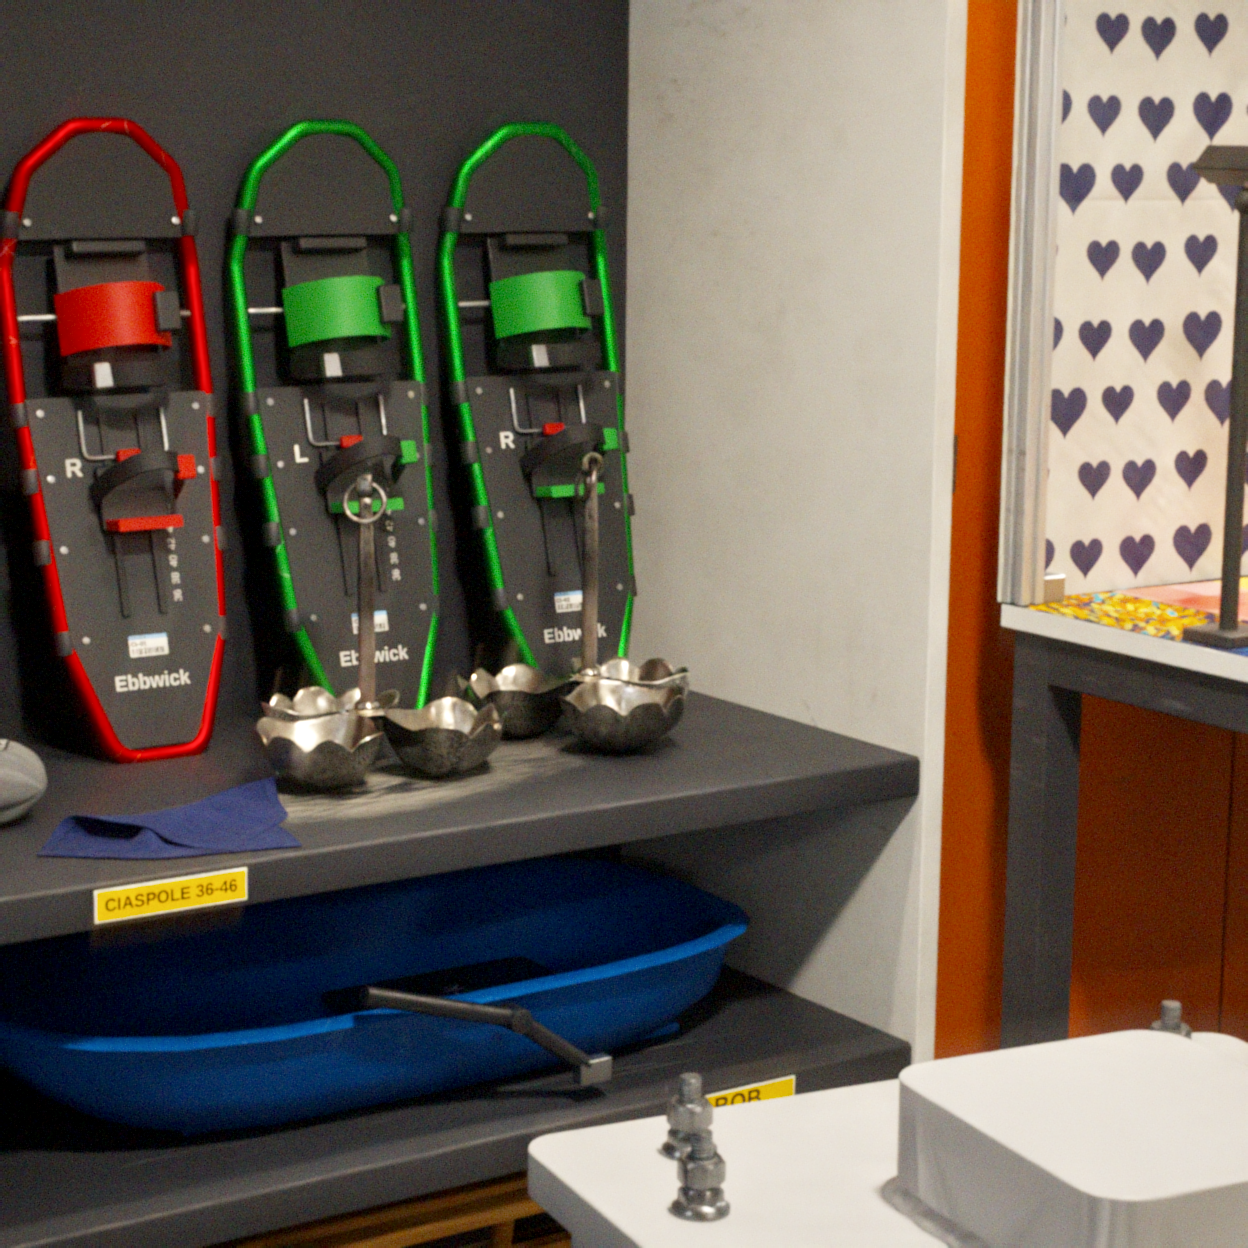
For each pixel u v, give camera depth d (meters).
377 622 2.911
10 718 2.823
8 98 2.722
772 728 2.935
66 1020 2.770
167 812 2.469
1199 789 3.181
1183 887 3.191
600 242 3.103
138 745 2.752
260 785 2.594
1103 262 2.789
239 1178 2.479
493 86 3.027
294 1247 2.631
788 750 2.833
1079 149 2.748
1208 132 2.842
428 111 2.987
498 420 3.016
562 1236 3.204
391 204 2.946
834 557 2.900
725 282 3.011
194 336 2.829
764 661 3.017
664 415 3.128
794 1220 1.293
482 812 2.566
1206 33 2.819
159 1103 2.496
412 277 2.972
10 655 2.812
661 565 3.160
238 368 2.860
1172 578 2.912
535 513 3.031
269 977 2.918
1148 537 2.883
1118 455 2.842
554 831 2.570
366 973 2.971
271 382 2.931
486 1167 2.585
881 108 2.772
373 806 2.584
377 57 2.942
